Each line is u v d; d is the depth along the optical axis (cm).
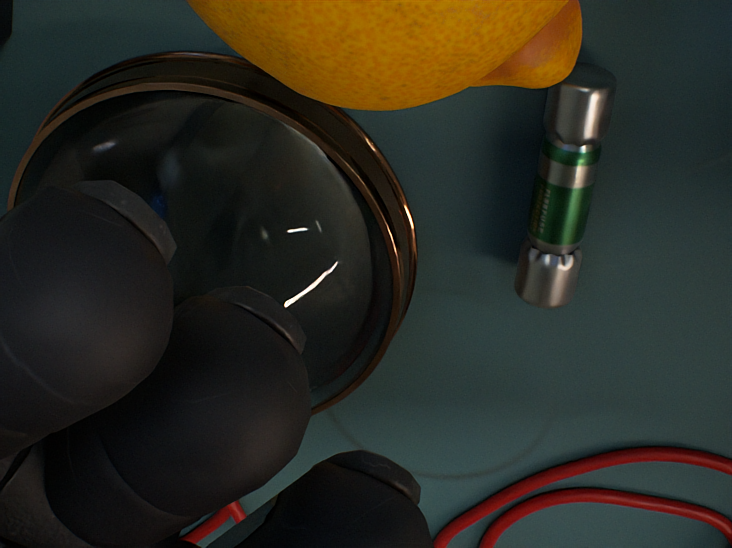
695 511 30.2
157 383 8.5
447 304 28.7
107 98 25.8
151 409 8.5
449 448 31.0
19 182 27.4
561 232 25.5
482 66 18.9
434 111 26.1
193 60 26.1
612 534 31.6
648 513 31.0
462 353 29.4
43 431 7.7
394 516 9.2
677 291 27.3
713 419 29.0
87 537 9.1
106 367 7.3
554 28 20.0
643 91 24.9
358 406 30.9
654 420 29.3
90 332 7.1
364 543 9.0
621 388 29.0
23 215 7.3
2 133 28.5
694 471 30.0
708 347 27.9
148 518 8.9
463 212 27.3
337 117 26.2
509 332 28.8
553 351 28.8
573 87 23.8
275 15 18.1
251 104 25.2
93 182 7.8
